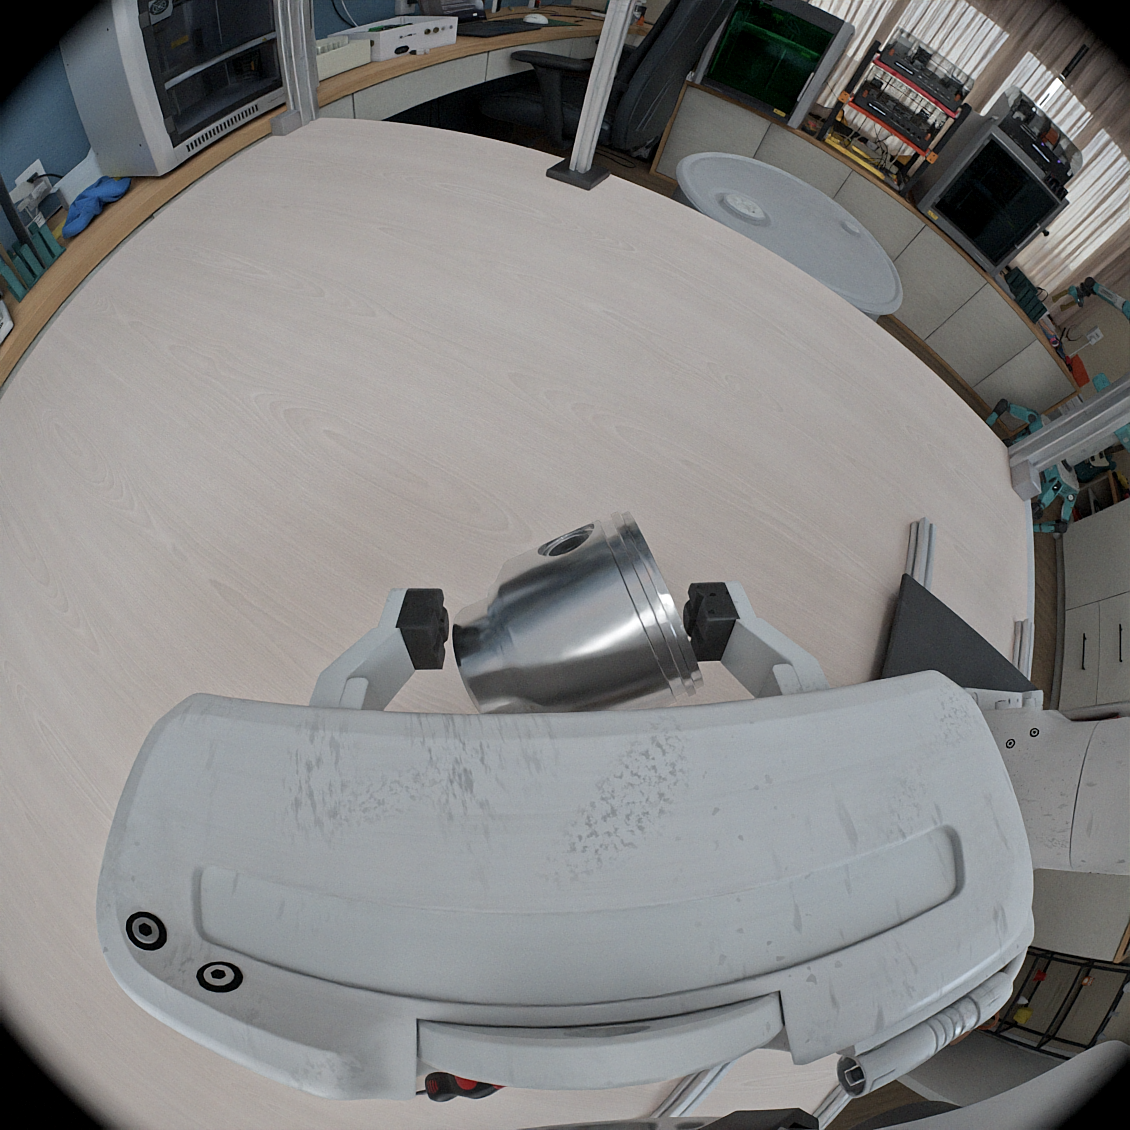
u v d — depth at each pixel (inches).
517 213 15.17
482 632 4.92
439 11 23.54
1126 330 39.30
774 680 3.94
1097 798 4.71
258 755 2.75
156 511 9.61
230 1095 4.01
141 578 9.04
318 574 10.26
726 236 17.26
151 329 10.94
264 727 2.94
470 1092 5.80
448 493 11.45
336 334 12.17
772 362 15.08
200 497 10.04
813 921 2.08
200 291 11.75
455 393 12.28
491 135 58.73
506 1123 6.26
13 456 8.18
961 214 50.73
